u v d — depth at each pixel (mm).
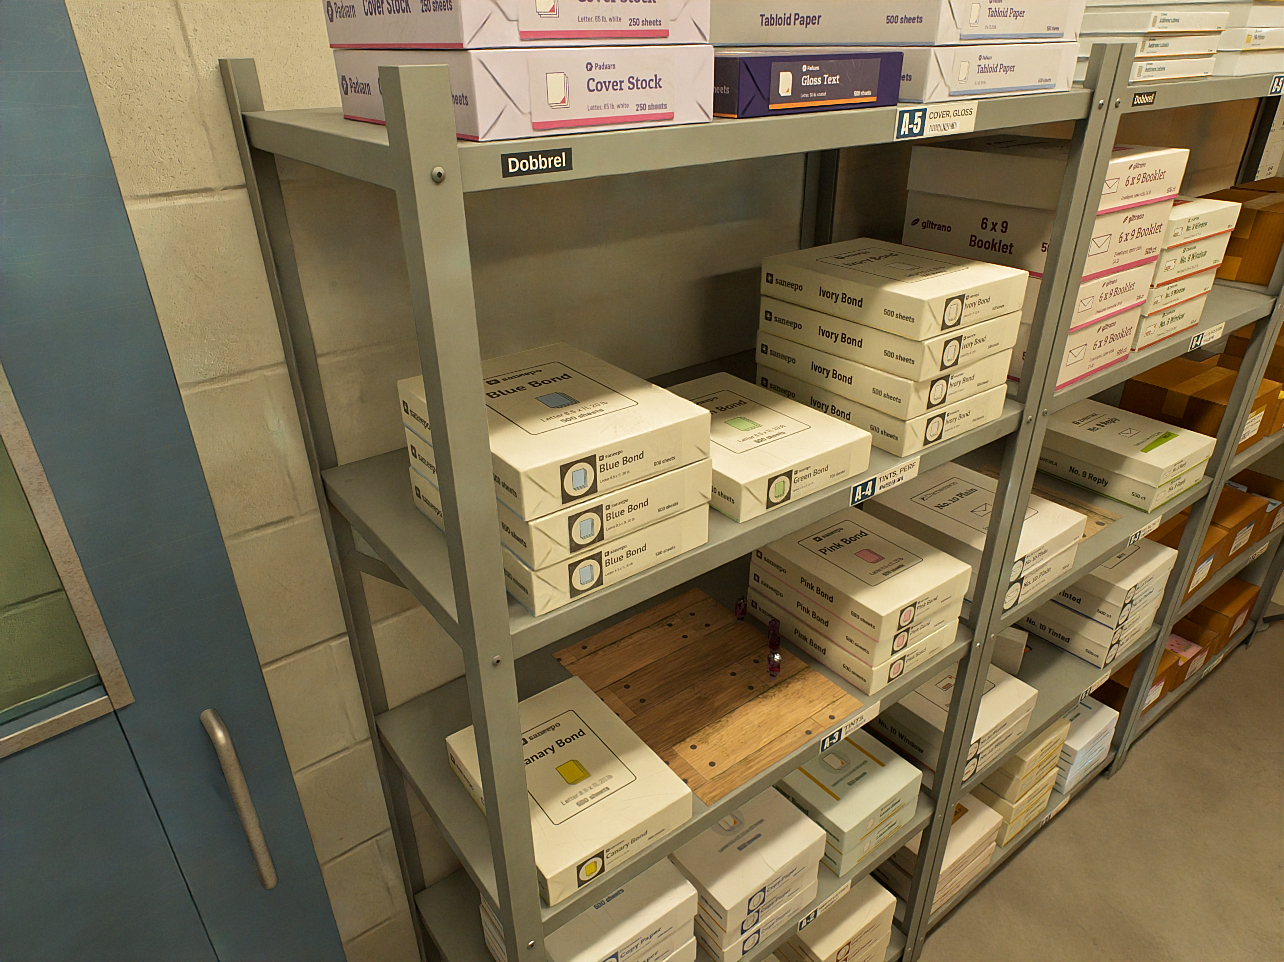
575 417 825
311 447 1032
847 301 1083
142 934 1001
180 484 846
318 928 1185
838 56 768
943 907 1901
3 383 716
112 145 829
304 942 1177
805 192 1416
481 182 595
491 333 1163
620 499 802
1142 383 2043
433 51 604
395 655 1271
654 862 1076
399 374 1103
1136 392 2060
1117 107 1054
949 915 1992
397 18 631
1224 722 2534
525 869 909
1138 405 2065
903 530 1576
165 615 883
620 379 915
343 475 1063
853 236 1542
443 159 566
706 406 1112
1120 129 1967
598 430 797
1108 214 1174
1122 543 1696
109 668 860
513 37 580
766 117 739
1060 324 1178
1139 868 2097
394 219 1023
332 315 1022
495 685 779
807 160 1392
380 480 1049
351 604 1183
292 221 954
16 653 950
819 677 1339
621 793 1075
